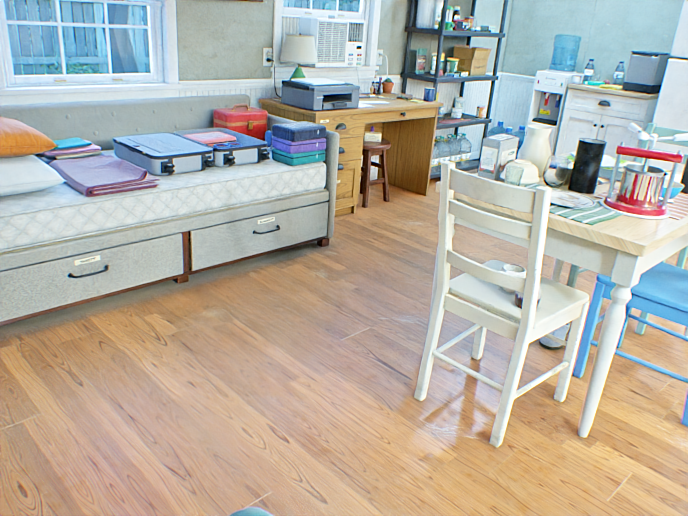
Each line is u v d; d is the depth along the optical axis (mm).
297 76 4040
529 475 1922
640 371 2559
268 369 2377
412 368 2457
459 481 1875
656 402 2353
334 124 3837
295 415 2121
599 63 5337
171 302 2842
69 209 2486
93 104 3249
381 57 4792
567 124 5196
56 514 1650
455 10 5090
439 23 4699
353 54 4399
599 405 2307
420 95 5278
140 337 2532
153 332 2577
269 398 2202
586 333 2407
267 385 2277
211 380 2281
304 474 1857
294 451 1950
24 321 2587
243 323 2704
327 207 3534
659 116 4357
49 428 1970
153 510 1686
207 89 3797
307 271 3286
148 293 2910
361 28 4404
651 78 4681
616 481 1925
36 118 3069
